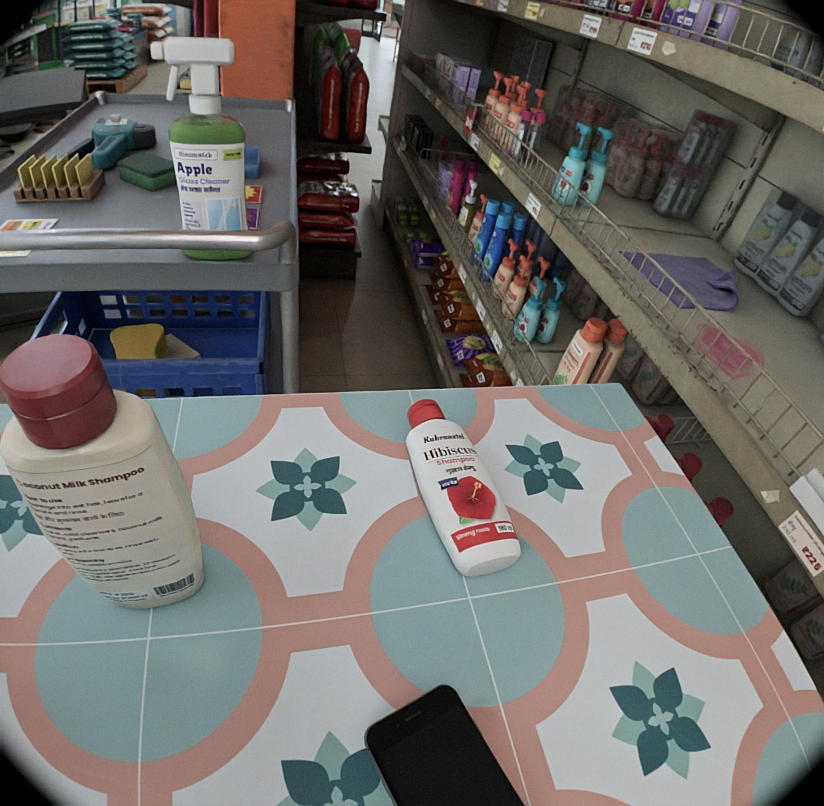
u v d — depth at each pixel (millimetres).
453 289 1838
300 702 290
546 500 439
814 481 453
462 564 350
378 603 346
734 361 646
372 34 10013
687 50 566
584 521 429
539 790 271
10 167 715
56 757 235
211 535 362
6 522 334
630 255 846
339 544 375
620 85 1302
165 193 740
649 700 320
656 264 685
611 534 423
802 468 506
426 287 1946
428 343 1934
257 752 265
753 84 478
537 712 306
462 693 309
